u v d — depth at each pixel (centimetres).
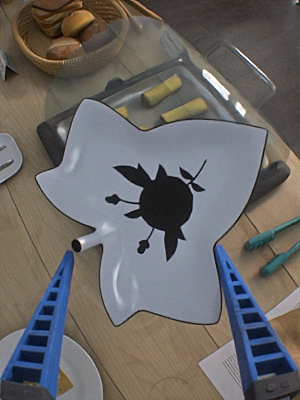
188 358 45.4
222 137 20.9
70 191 21.8
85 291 49.7
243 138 20.3
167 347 46.2
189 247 21.1
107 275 20.7
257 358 13.4
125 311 19.7
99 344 46.4
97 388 42.0
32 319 15.7
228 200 20.5
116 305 19.8
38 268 51.1
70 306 48.7
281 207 54.8
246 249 51.4
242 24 188.2
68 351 44.5
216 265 19.5
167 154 22.1
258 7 198.4
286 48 179.8
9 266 51.2
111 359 45.5
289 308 47.8
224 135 20.7
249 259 51.3
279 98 162.6
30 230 53.7
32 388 12.1
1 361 43.3
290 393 11.5
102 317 48.1
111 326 47.5
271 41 182.0
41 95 65.4
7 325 47.2
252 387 12.2
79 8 69.6
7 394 11.5
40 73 68.2
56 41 64.8
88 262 51.5
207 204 21.4
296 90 165.4
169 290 20.4
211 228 20.6
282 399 11.5
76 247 19.9
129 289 20.6
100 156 22.4
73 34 67.0
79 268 51.1
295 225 53.4
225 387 43.2
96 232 21.5
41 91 65.8
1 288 49.7
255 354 14.7
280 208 54.7
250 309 16.1
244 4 199.0
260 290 49.3
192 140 21.4
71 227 53.9
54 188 21.5
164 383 43.9
